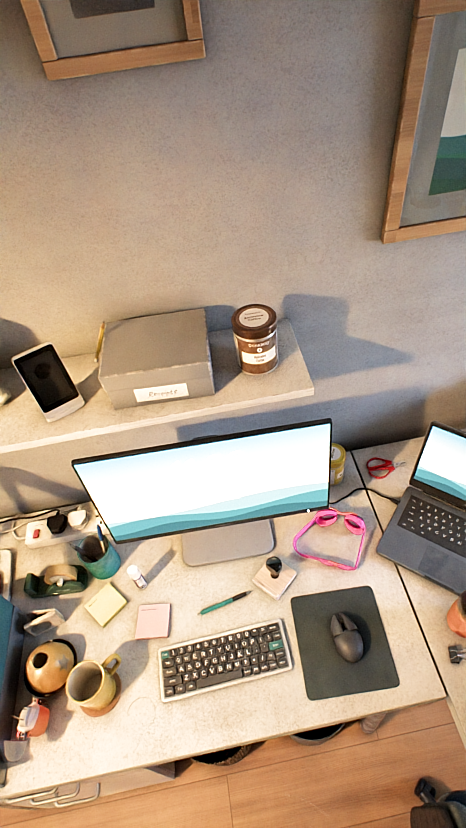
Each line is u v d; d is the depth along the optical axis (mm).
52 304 928
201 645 1091
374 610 1122
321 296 1027
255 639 1089
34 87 673
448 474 1236
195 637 1118
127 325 937
